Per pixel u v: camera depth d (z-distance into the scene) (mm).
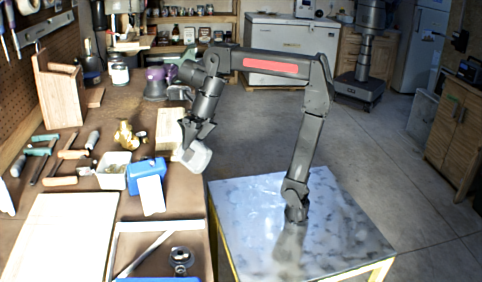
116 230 664
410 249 1779
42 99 1029
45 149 930
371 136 3083
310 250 779
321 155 2732
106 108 1269
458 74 2235
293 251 776
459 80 2197
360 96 3515
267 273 714
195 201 801
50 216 679
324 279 713
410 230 1928
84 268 564
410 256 1728
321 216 892
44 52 1041
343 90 3626
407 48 3938
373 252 768
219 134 2982
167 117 1081
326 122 3307
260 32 3624
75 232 646
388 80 4368
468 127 2098
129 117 1201
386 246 784
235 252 768
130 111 1247
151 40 1972
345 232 835
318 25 3669
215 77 763
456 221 1981
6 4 744
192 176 892
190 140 792
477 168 1996
